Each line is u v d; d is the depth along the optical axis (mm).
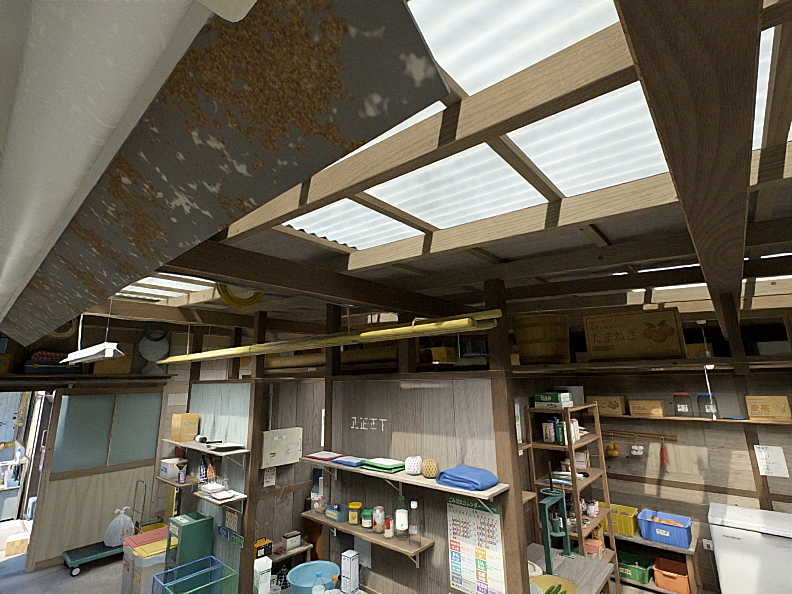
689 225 829
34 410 6890
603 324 1904
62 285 459
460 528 1902
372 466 2133
